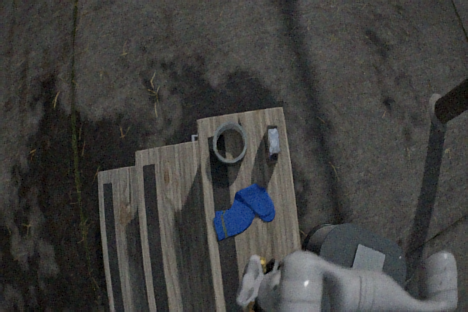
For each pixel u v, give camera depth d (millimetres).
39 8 1622
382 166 1476
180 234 1009
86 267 1351
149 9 1605
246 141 819
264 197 830
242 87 1529
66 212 1395
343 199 1442
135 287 1158
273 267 647
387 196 1449
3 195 1391
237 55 1559
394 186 1459
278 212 831
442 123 1511
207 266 993
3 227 1357
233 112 1505
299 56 1568
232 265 802
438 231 1418
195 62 1548
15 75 1530
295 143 1485
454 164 1490
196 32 1580
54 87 1515
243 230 816
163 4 1611
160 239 1003
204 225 1016
